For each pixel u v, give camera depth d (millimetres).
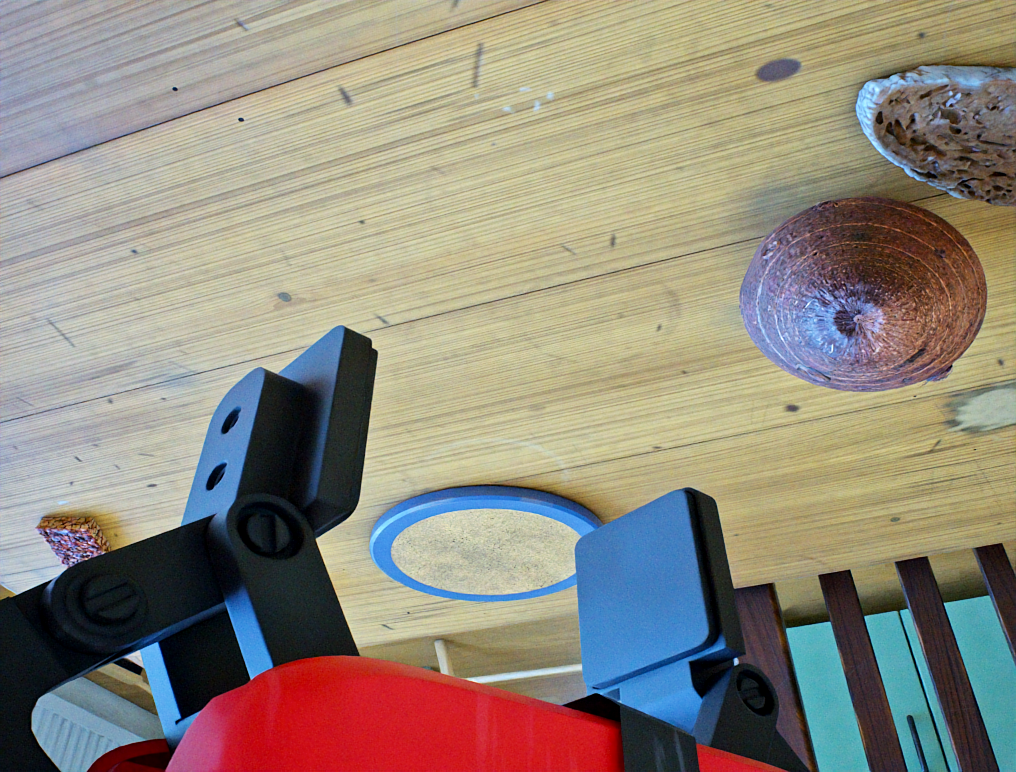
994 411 532
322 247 437
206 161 400
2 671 102
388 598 693
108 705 2620
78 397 518
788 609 2270
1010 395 521
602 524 613
